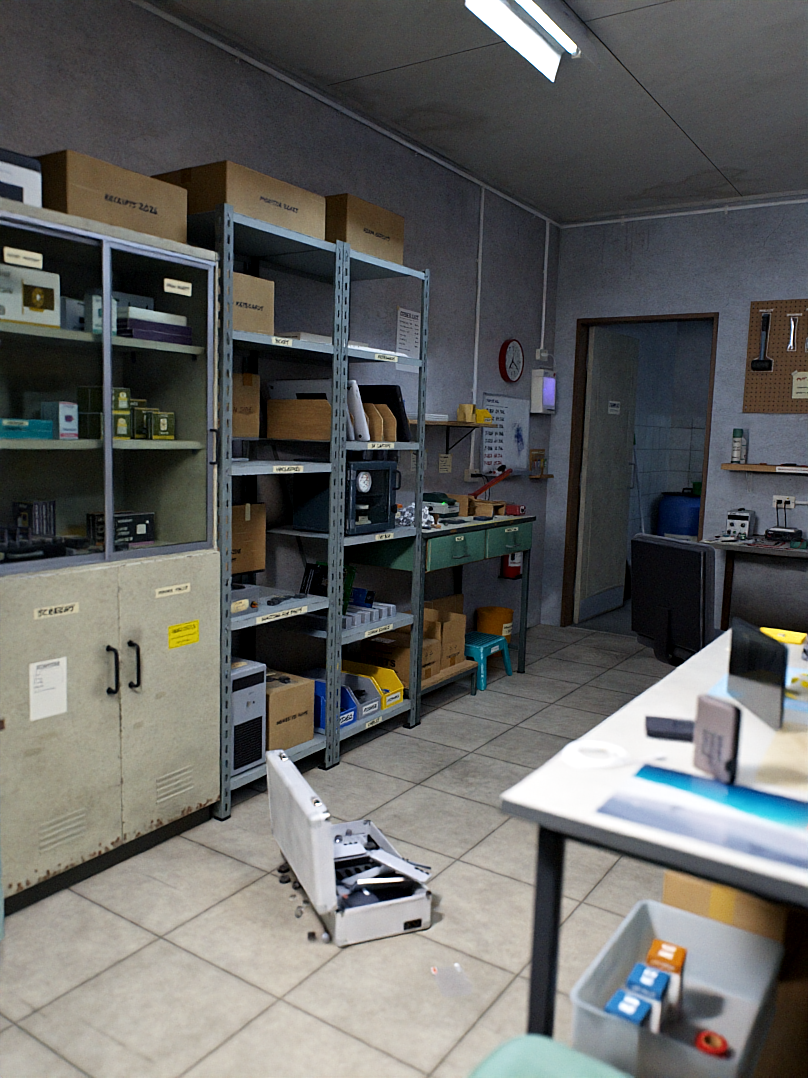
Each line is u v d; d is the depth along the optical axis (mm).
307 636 3783
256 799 2961
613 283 5390
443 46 3123
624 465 6283
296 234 2815
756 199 4870
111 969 2005
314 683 3533
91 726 2312
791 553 4375
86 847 2335
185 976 1989
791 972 1722
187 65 2930
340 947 2123
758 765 1413
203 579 2605
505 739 3622
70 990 1924
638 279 5300
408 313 4192
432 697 4169
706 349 7717
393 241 3410
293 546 3646
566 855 2629
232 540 3106
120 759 2412
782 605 5004
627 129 3906
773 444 4952
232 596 2788
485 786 3131
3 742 2097
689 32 2946
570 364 5598
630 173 4558
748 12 2790
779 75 3265
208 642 2648
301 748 3126
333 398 3053
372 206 3265
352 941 2127
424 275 3471
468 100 3628
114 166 2300
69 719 2251
